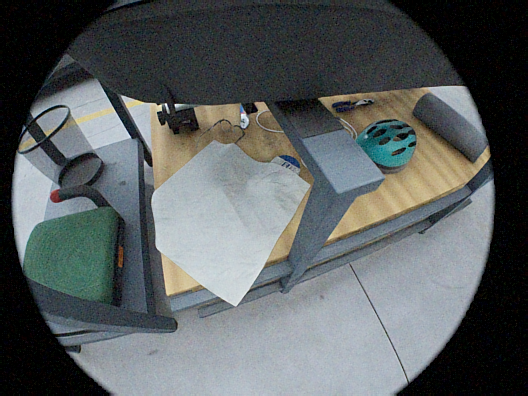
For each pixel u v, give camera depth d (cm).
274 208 54.4
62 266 55.5
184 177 65.0
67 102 168.2
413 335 67.5
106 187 83.1
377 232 54.9
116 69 19.7
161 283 82.1
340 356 66.2
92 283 52.5
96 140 133.3
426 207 58.5
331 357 66.3
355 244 53.4
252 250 50.4
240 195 57.8
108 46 16.6
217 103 24.1
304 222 33.4
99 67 20.3
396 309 73.2
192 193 61.2
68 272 54.6
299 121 25.3
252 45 16.9
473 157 63.0
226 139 74.2
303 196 59.6
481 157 67.4
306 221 32.4
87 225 62.7
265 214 53.6
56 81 204.1
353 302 75.9
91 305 34.8
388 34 16.7
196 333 72.0
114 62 18.7
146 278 64.6
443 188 59.9
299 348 68.4
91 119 148.0
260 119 79.8
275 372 64.6
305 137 23.8
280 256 50.6
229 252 51.1
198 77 20.0
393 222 56.3
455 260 81.4
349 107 80.4
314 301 76.9
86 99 166.8
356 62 19.9
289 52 17.8
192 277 48.4
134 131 96.6
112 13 12.3
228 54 17.7
